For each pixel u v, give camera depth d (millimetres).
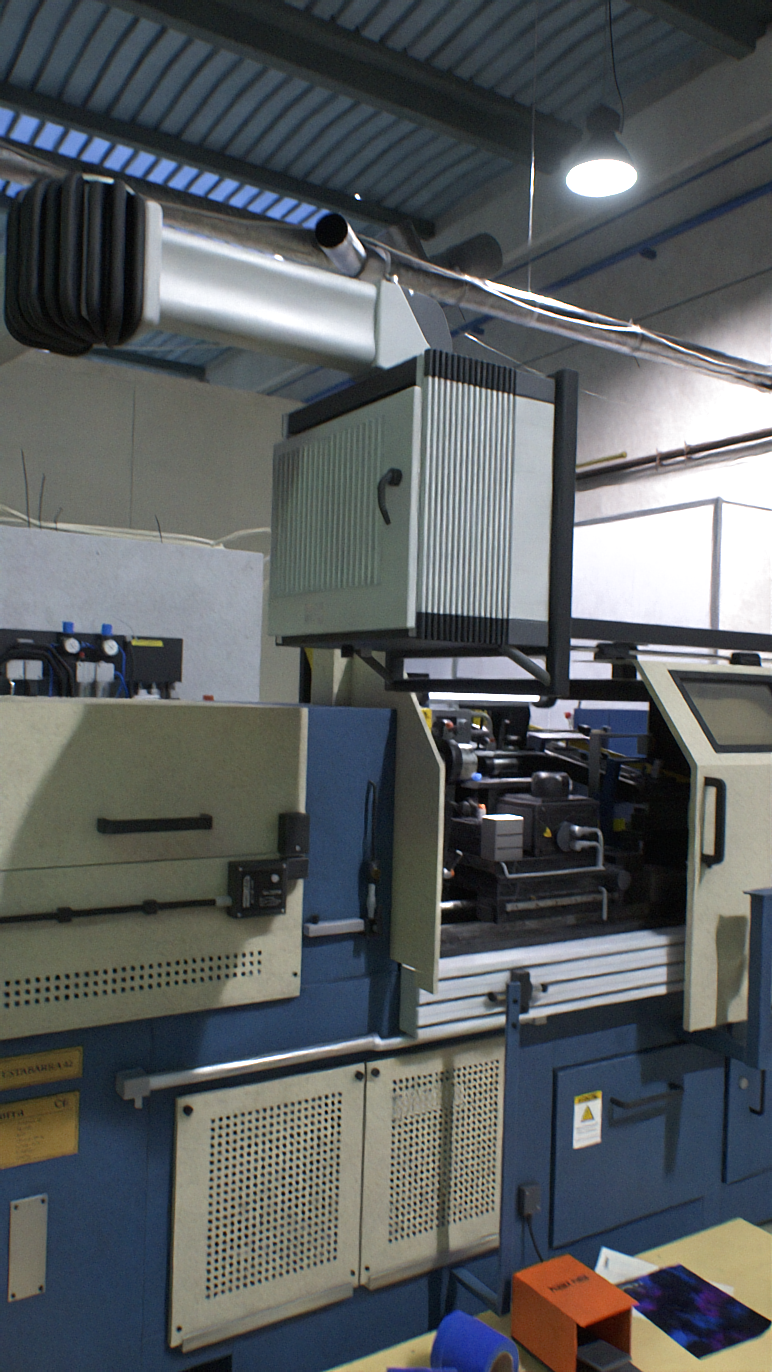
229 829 1931
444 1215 2414
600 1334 2095
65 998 1927
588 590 9142
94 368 5072
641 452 9804
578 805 2491
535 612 1484
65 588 2950
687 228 9243
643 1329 2158
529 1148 2367
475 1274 2289
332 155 11331
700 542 8105
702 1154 2665
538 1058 2377
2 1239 1745
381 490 1382
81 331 1325
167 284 1371
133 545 3055
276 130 10869
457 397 1406
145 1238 1880
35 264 1292
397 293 1551
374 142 11083
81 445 5048
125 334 1350
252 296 1436
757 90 8632
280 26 8925
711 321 9142
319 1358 2079
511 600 1460
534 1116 2373
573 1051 2435
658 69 9635
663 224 9643
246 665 3256
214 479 5422
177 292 1378
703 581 8070
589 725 4012
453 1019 2152
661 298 9641
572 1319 1956
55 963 1763
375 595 1441
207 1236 1927
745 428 8807
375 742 2140
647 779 3087
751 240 8804
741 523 8817
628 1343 2031
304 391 15590
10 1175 1750
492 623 1441
